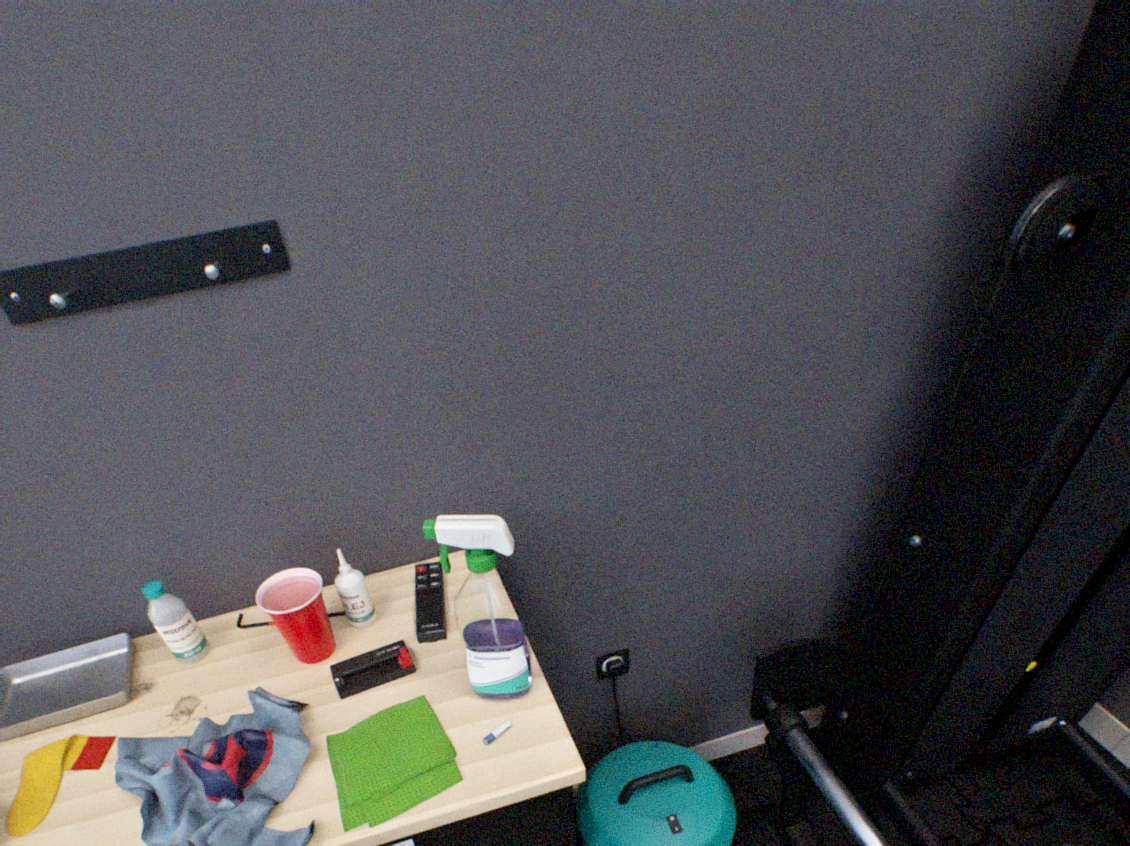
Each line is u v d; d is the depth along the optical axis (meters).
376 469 1.014
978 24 0.833
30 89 0.644
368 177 0.762
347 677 0.969
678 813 1.353
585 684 1.515
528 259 0.869
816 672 1.339
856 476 1.305
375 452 0.995
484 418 1.006
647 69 0.767
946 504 1.126
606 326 0.960
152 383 0.845
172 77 0.665
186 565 1.033
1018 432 0.968
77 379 0.819
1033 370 0.923
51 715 0.955
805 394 1.138
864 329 1.083
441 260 0.842
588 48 0.739
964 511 1.095
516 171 0.798
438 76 0.719
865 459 1.281
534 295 0.903
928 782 1.782
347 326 0.864
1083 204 0.783
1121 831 1.643
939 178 0.949
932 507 1.157
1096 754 1.578
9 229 0.708
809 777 1.503
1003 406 0.979
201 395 0.871
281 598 0.985
